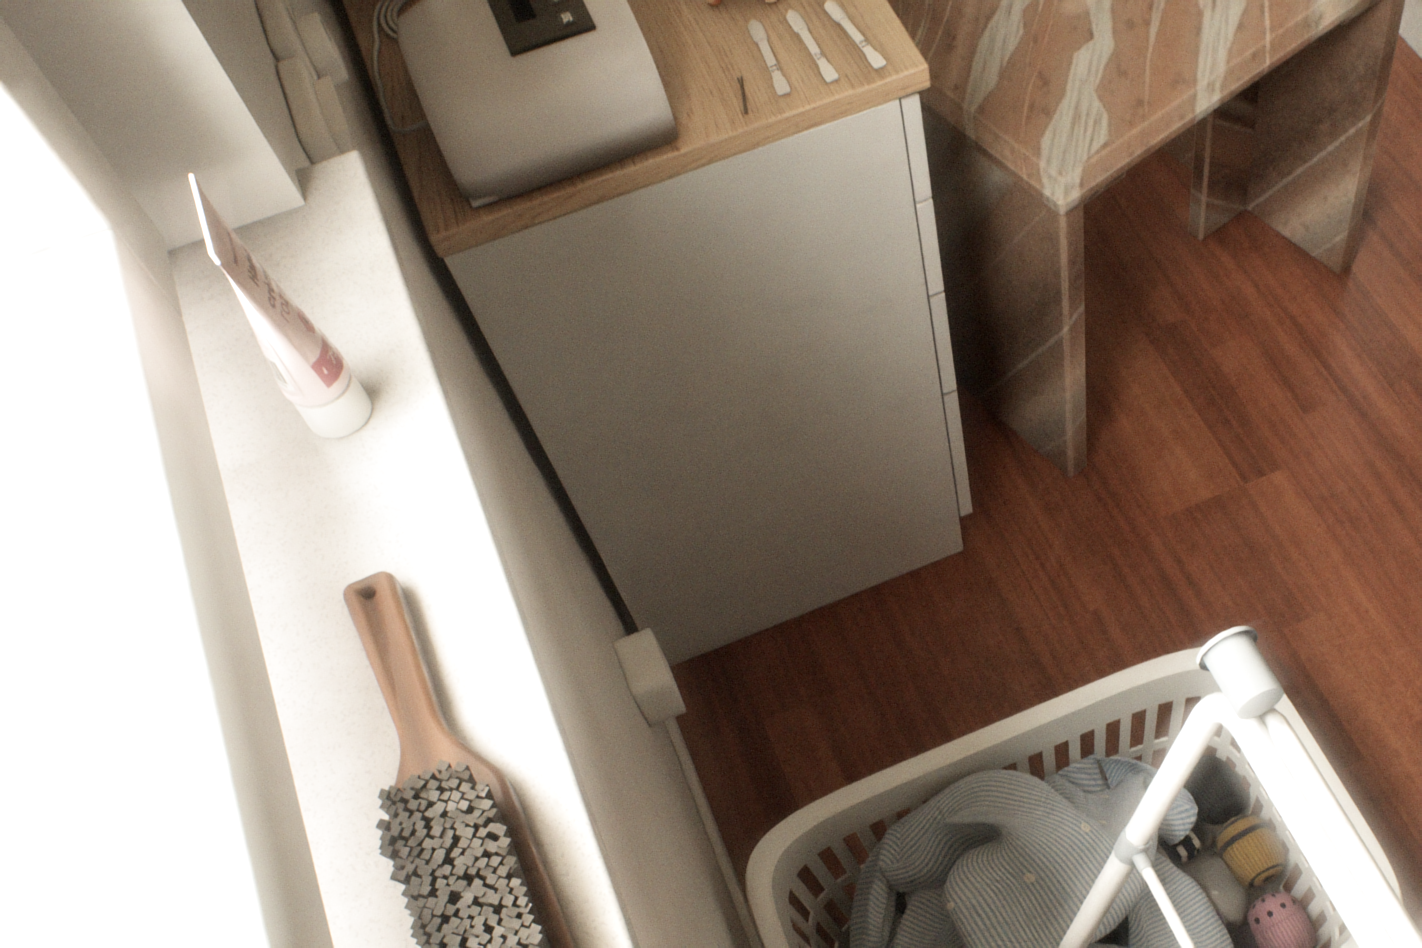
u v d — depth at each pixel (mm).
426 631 664
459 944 550
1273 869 1630
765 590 1897
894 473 1811
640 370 1504
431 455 711
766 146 1347
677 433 1600
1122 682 1605
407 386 732
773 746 1889
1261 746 730
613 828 972
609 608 1754
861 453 1754
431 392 729
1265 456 2057
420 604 671
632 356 1485
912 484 1843
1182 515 2019
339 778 632
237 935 492
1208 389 2118
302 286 768
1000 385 2040
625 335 1459
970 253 1862
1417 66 2402
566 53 1253
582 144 1281
